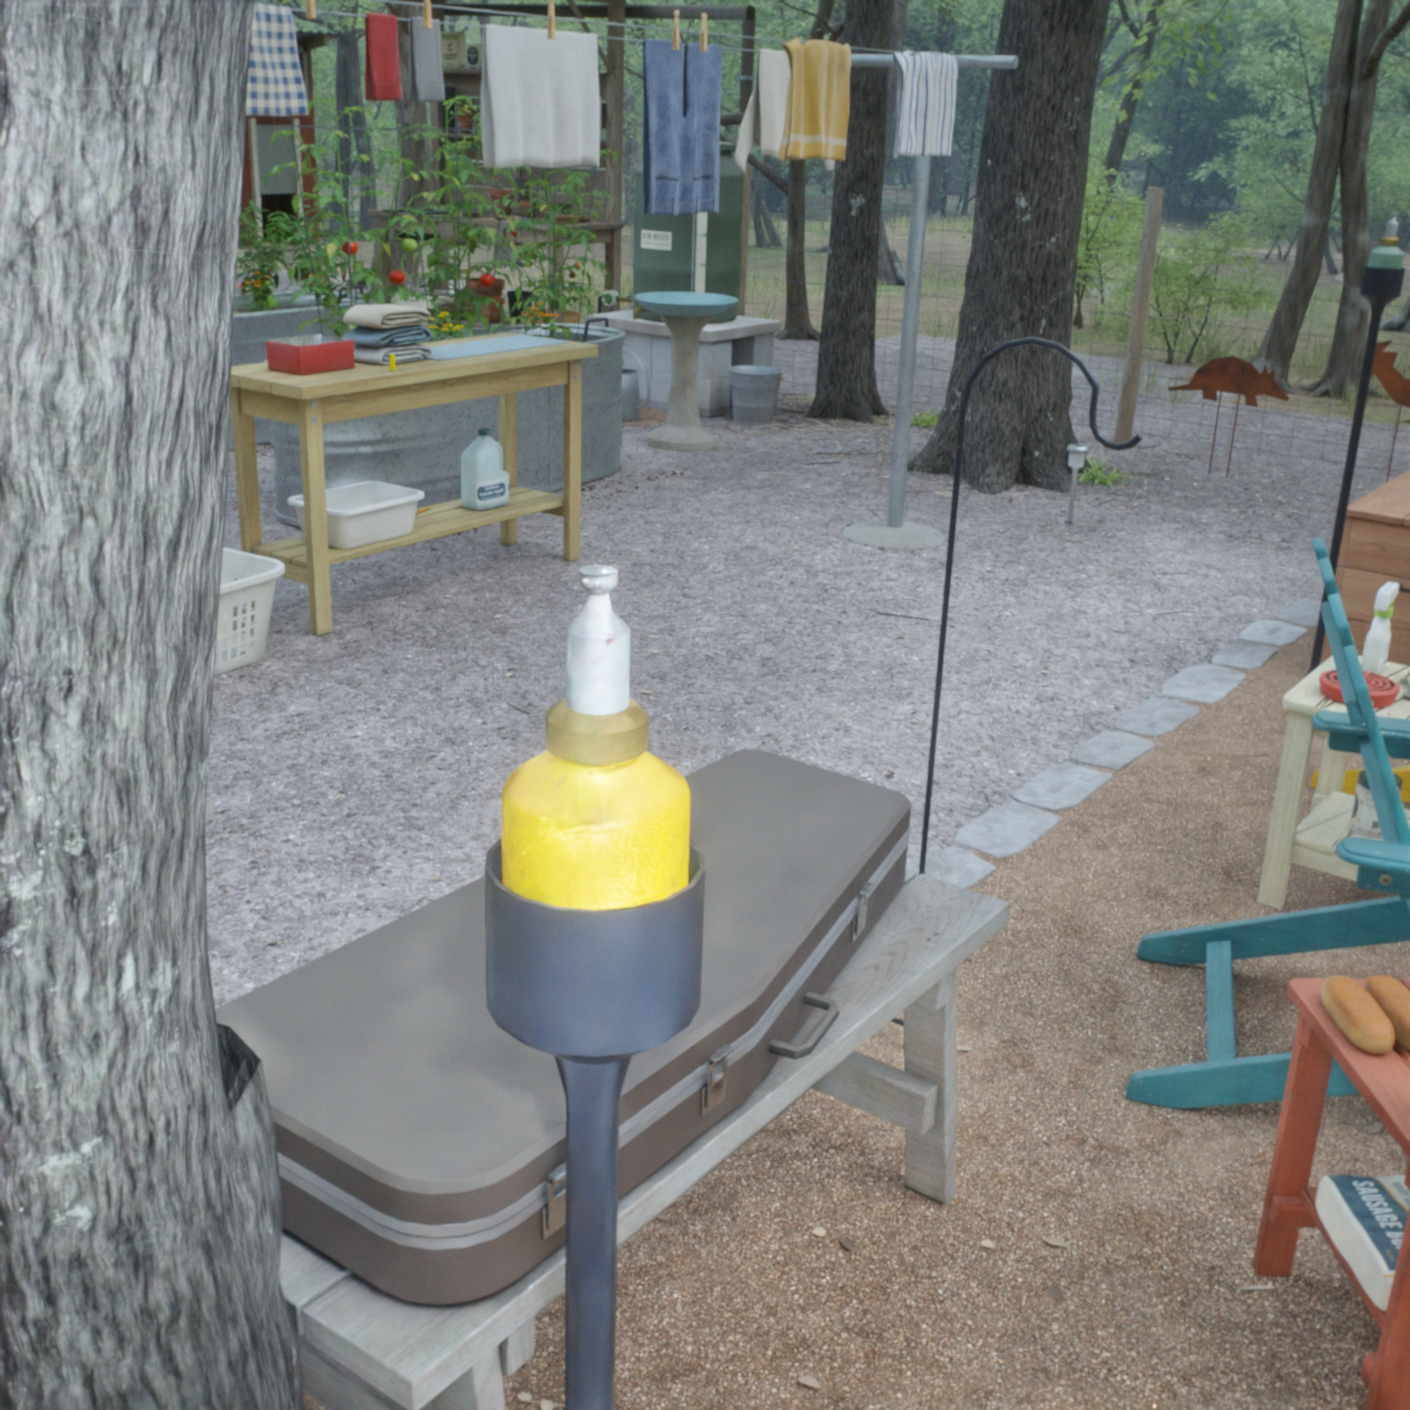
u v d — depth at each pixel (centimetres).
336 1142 150.5
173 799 108.7
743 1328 212.2
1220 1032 272.7
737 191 838.6
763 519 637.2
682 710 430.8
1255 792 390.2
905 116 501.3
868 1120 257.1
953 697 447.6
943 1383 204.1
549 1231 154.1
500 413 569.3
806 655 478.2
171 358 96.3
